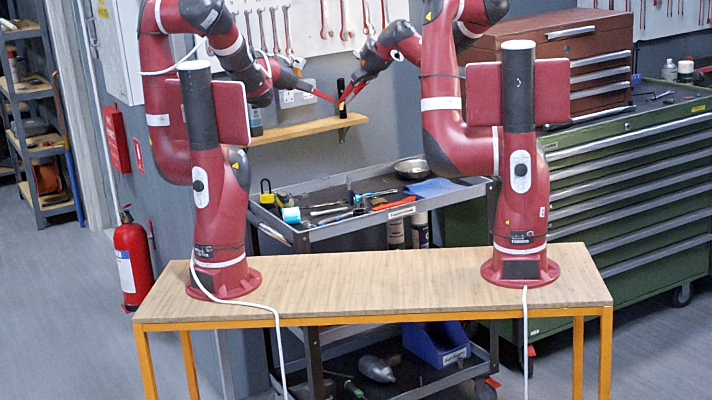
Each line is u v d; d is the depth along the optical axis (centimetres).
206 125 208.8
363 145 317.7
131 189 385.7
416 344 311.1
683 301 363.6
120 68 298.8
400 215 262.1
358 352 318.1
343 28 295.1
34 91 496.8
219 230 215.7
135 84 298.6
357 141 315.9
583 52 306.4
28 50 561.4
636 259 329.6
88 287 431.2
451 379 291.5
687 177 329.5
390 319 207.5
